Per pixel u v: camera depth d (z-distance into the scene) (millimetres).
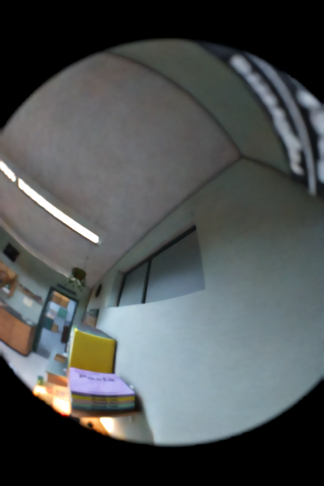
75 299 2407
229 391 97
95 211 936
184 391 153
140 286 941
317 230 140
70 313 4274
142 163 651
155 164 659
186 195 826
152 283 827
